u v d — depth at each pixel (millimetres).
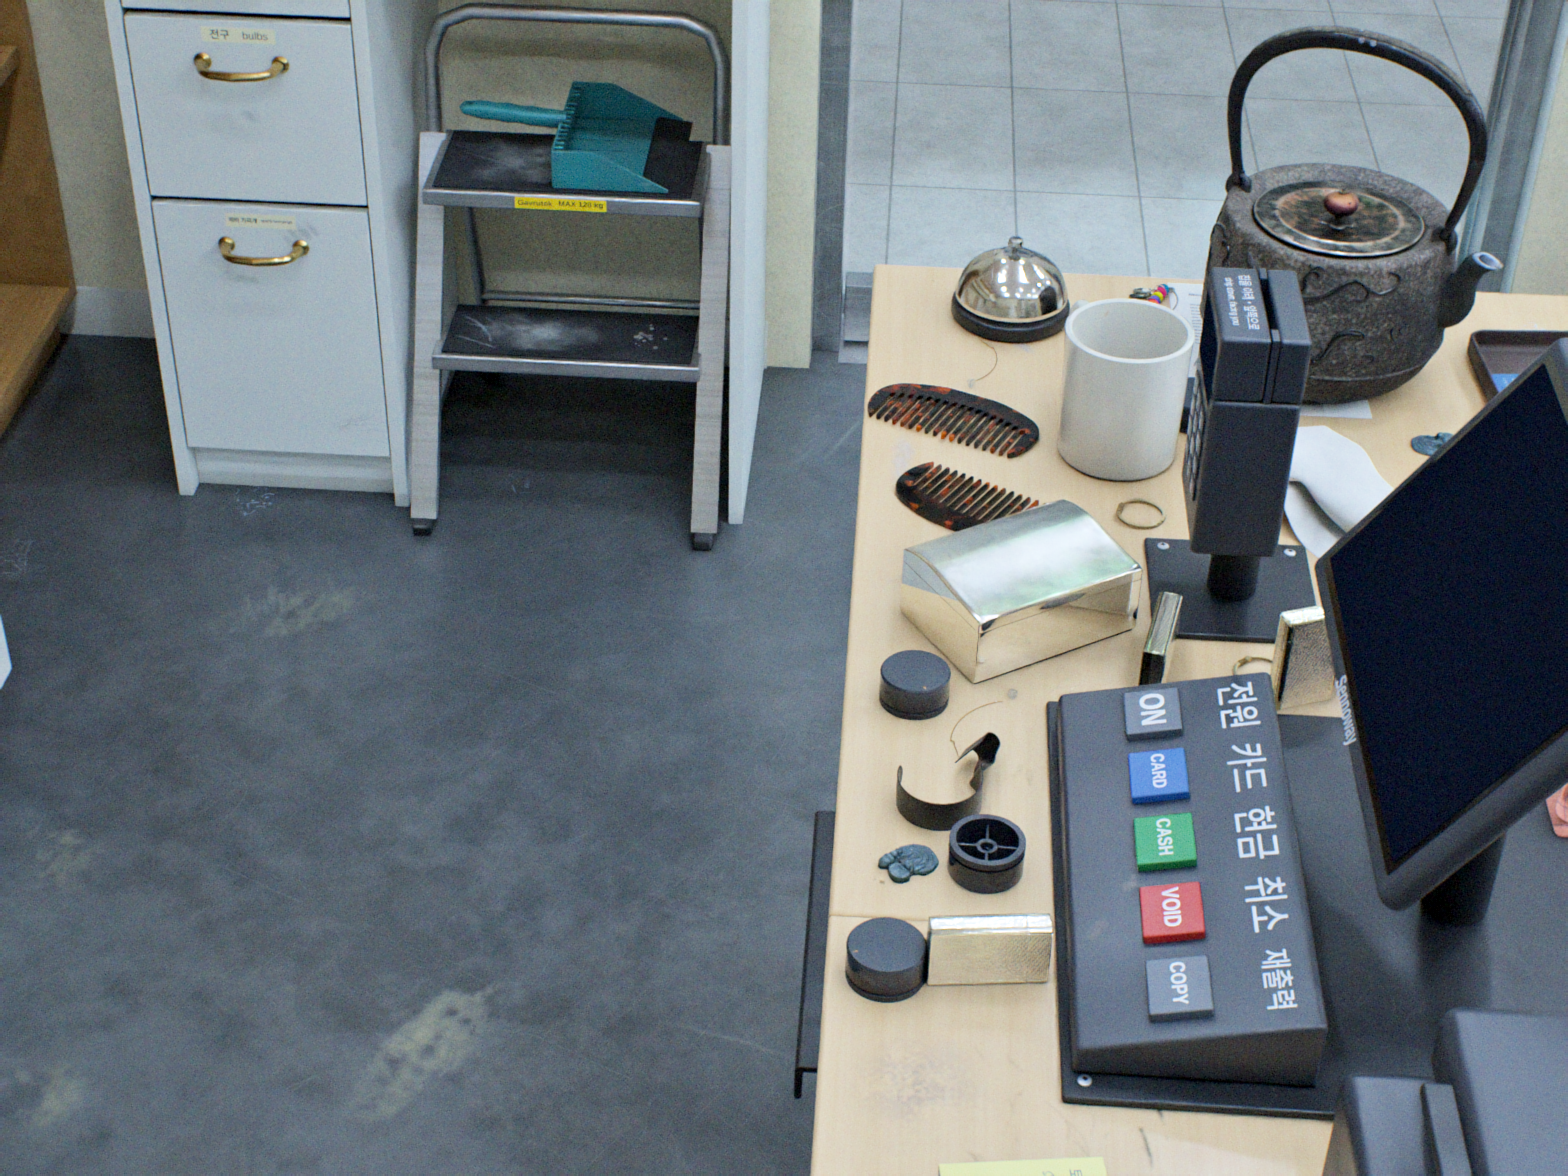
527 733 2765
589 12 2943
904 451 1594
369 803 2662
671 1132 2290
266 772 2702
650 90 3204
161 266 2949
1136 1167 1107
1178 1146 1118
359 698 2811
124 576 2998
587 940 2496
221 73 2748
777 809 2667
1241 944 1170
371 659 2871
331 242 2914
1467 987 1198
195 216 2905
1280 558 1494
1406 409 1649
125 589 2976
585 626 2932
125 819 2634
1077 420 1555
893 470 1576
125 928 2498
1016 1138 1120
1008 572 1401
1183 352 1523
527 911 2529
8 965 2452
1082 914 1207
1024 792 1318
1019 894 1253
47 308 3347
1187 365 1538
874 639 1427
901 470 1576
